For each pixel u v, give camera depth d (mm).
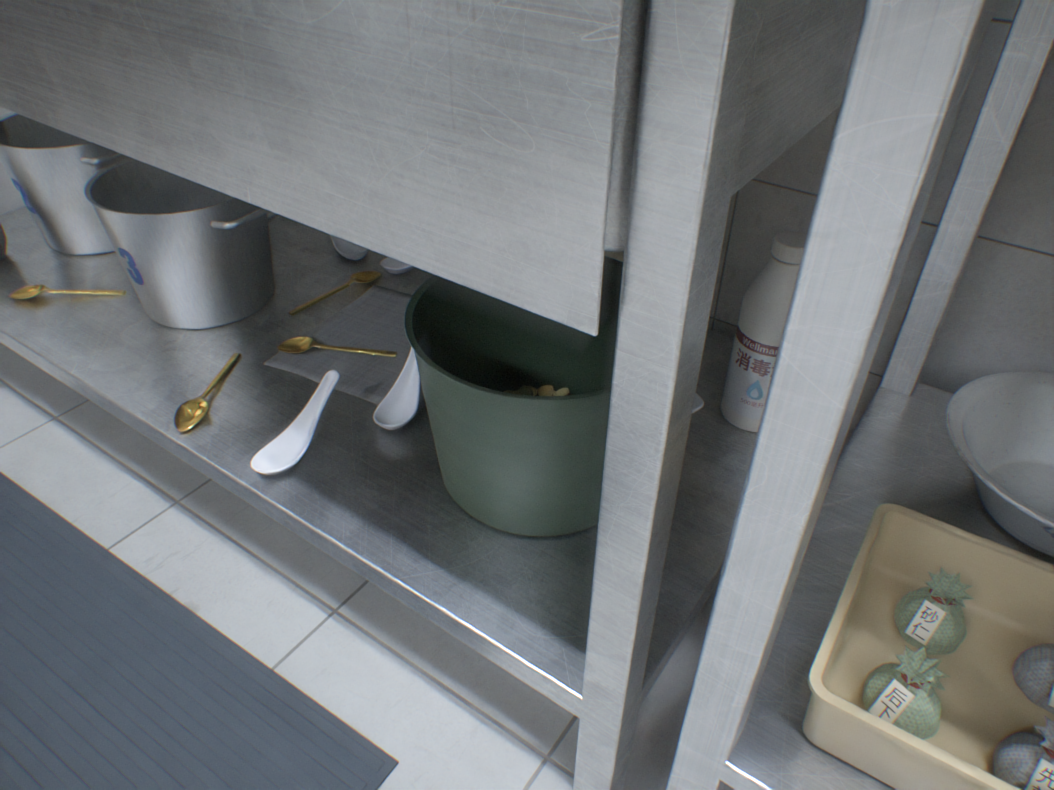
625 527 468
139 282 969
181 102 484
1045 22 638
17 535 986
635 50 343
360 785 743
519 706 815
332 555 747
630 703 594
